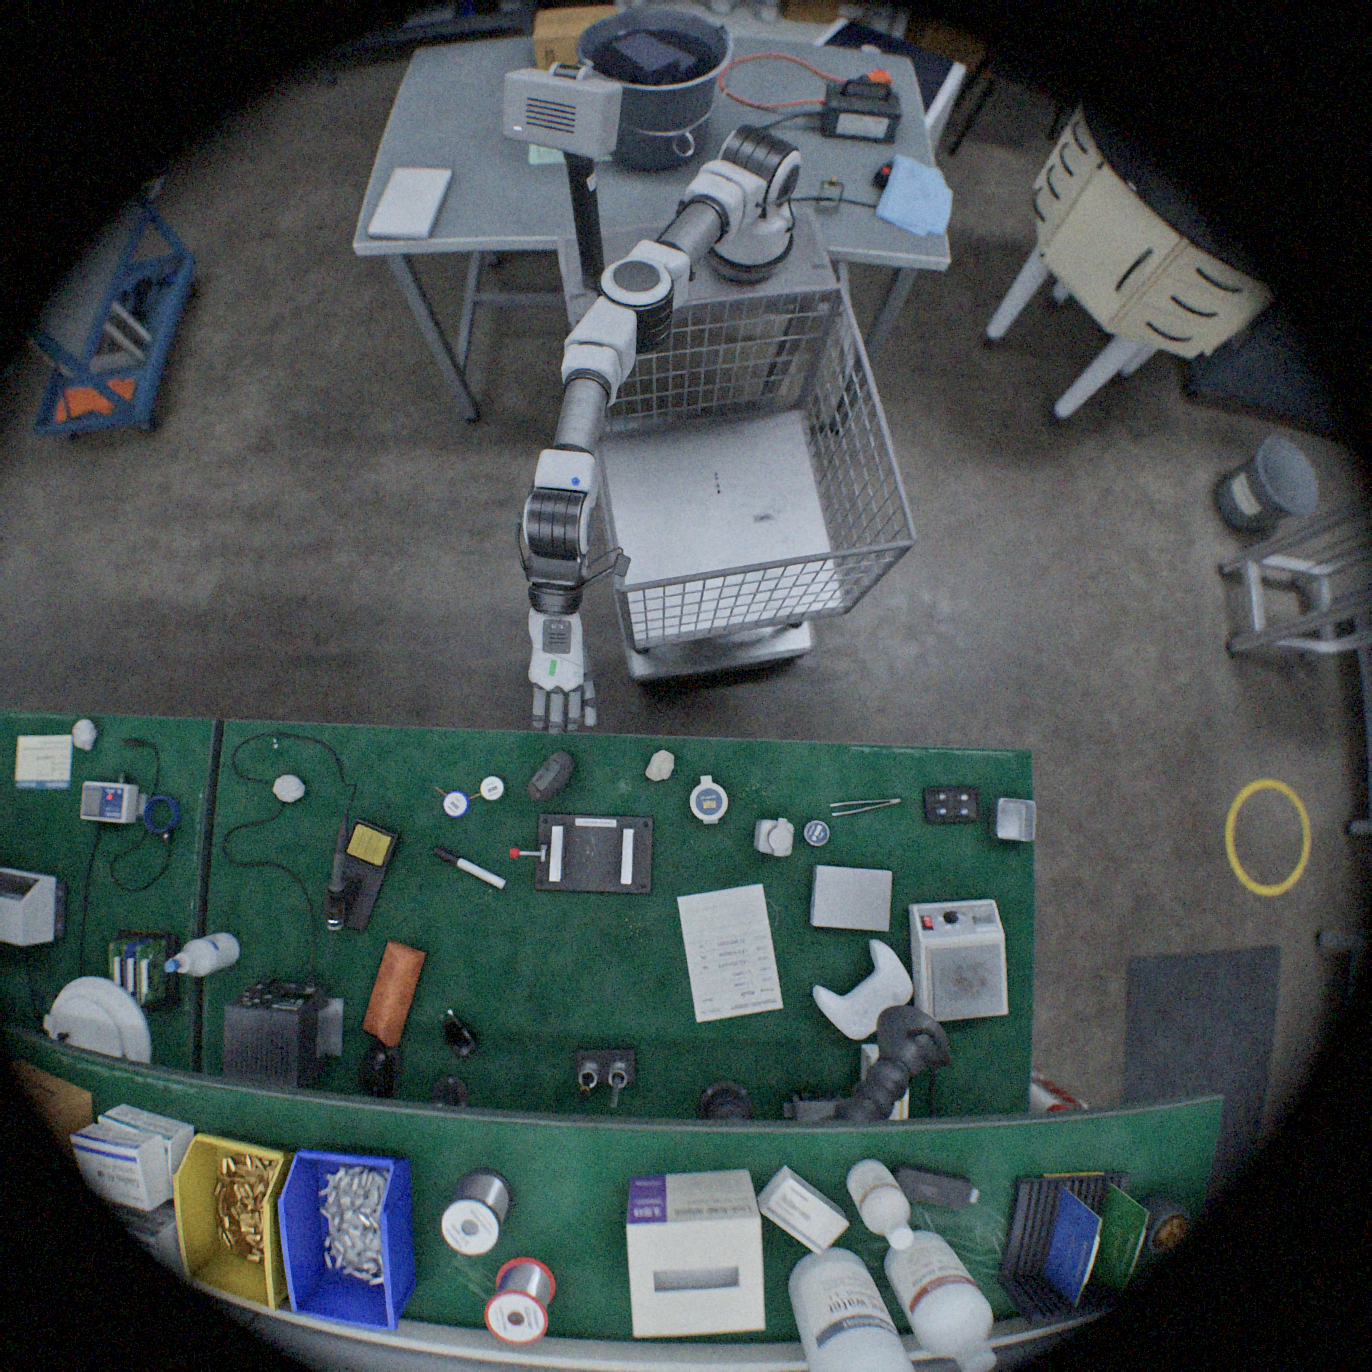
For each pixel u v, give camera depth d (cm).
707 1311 52.4
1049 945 182.6
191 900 109.9
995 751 114.6
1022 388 209.0
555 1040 107.2
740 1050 107.1
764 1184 61.9
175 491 202.3
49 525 200.9
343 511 201.1
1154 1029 178.2
